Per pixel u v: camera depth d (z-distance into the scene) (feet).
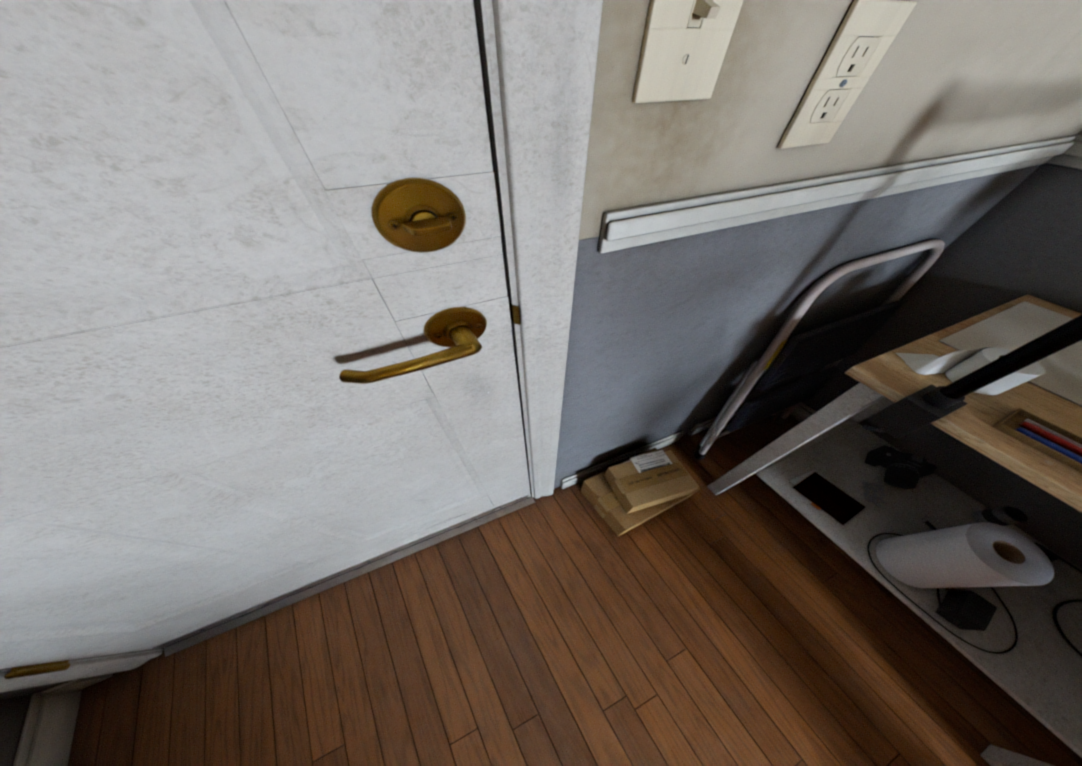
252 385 1.100
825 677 2.753
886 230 2.038
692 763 2.421
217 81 0.596
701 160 1.102
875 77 1.119
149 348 0.881
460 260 1.043
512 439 2.278
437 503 2.699
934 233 2.377
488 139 0.814
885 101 1.220
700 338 2.191
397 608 3.012
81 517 1.258
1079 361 1.957
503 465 2.598
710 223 1.323
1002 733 2.555
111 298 0.783
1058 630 2.442
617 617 3.000
